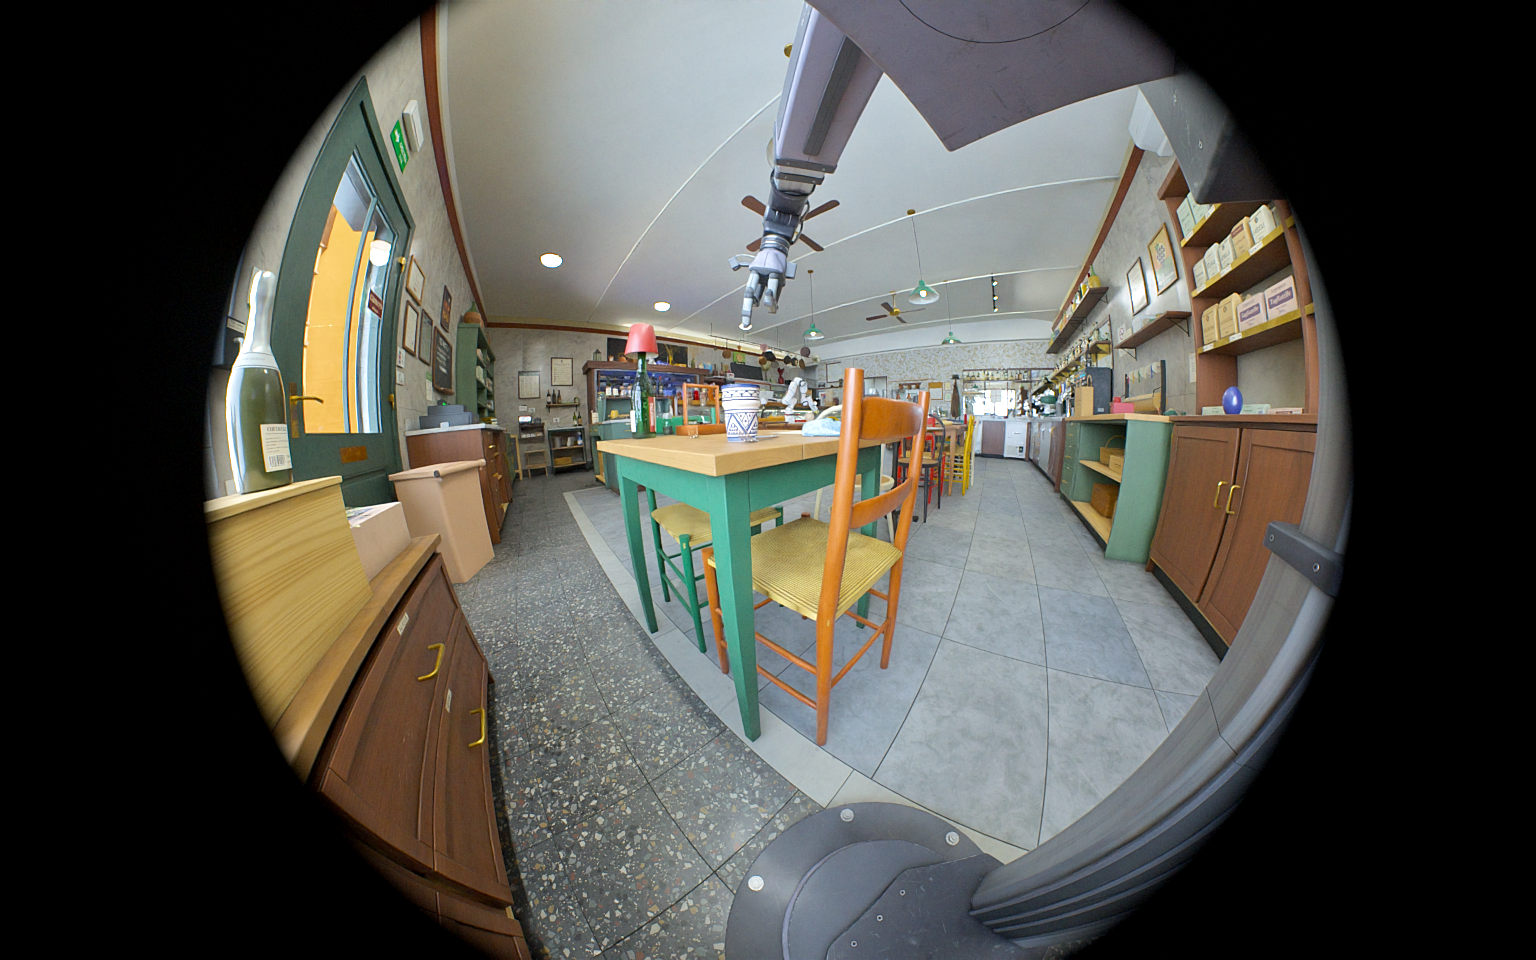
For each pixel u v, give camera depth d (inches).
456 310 69.88
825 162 10.78
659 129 49.10
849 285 169.88
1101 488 56.44
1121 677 15.62
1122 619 23.67
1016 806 9.34
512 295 122.55
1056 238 76.84
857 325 253.72
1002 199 67.95
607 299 163.70
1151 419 31.42
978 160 53.67
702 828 11.59
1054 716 15.81
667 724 21.57
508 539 62.59
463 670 14.15
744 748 19.62
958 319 210.38
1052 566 43.76
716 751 19.10
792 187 13.48
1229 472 12.51
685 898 6.04
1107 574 35.20
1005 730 16.73
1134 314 48.50
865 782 15.42
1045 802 8.49
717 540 17.48
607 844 8.66
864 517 17.55
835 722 22.35
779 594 20.51
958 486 118.67
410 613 9.72
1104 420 47.94
